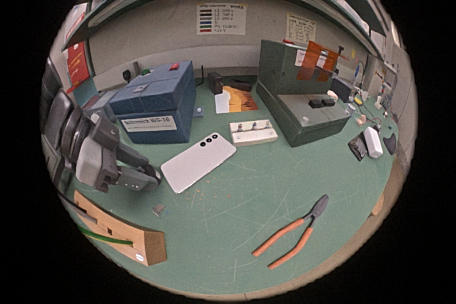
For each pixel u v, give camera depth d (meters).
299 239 0.083
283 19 0.405
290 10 0.370
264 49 0.314
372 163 0.140
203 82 0.515
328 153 0.213
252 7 0.368
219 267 0.058
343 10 0.163
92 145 0.062
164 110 0.192
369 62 0.537
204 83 0.506
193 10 0.351
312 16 0.377
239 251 0.085
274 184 0.177
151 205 0.132
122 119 0.184
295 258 0.052
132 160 0.147
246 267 0.057
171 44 0.428
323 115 0.220
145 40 0.383
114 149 0.092
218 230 0.116
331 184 0.150
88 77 0.376
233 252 0.083
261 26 0.429
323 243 0.055
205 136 0.270
